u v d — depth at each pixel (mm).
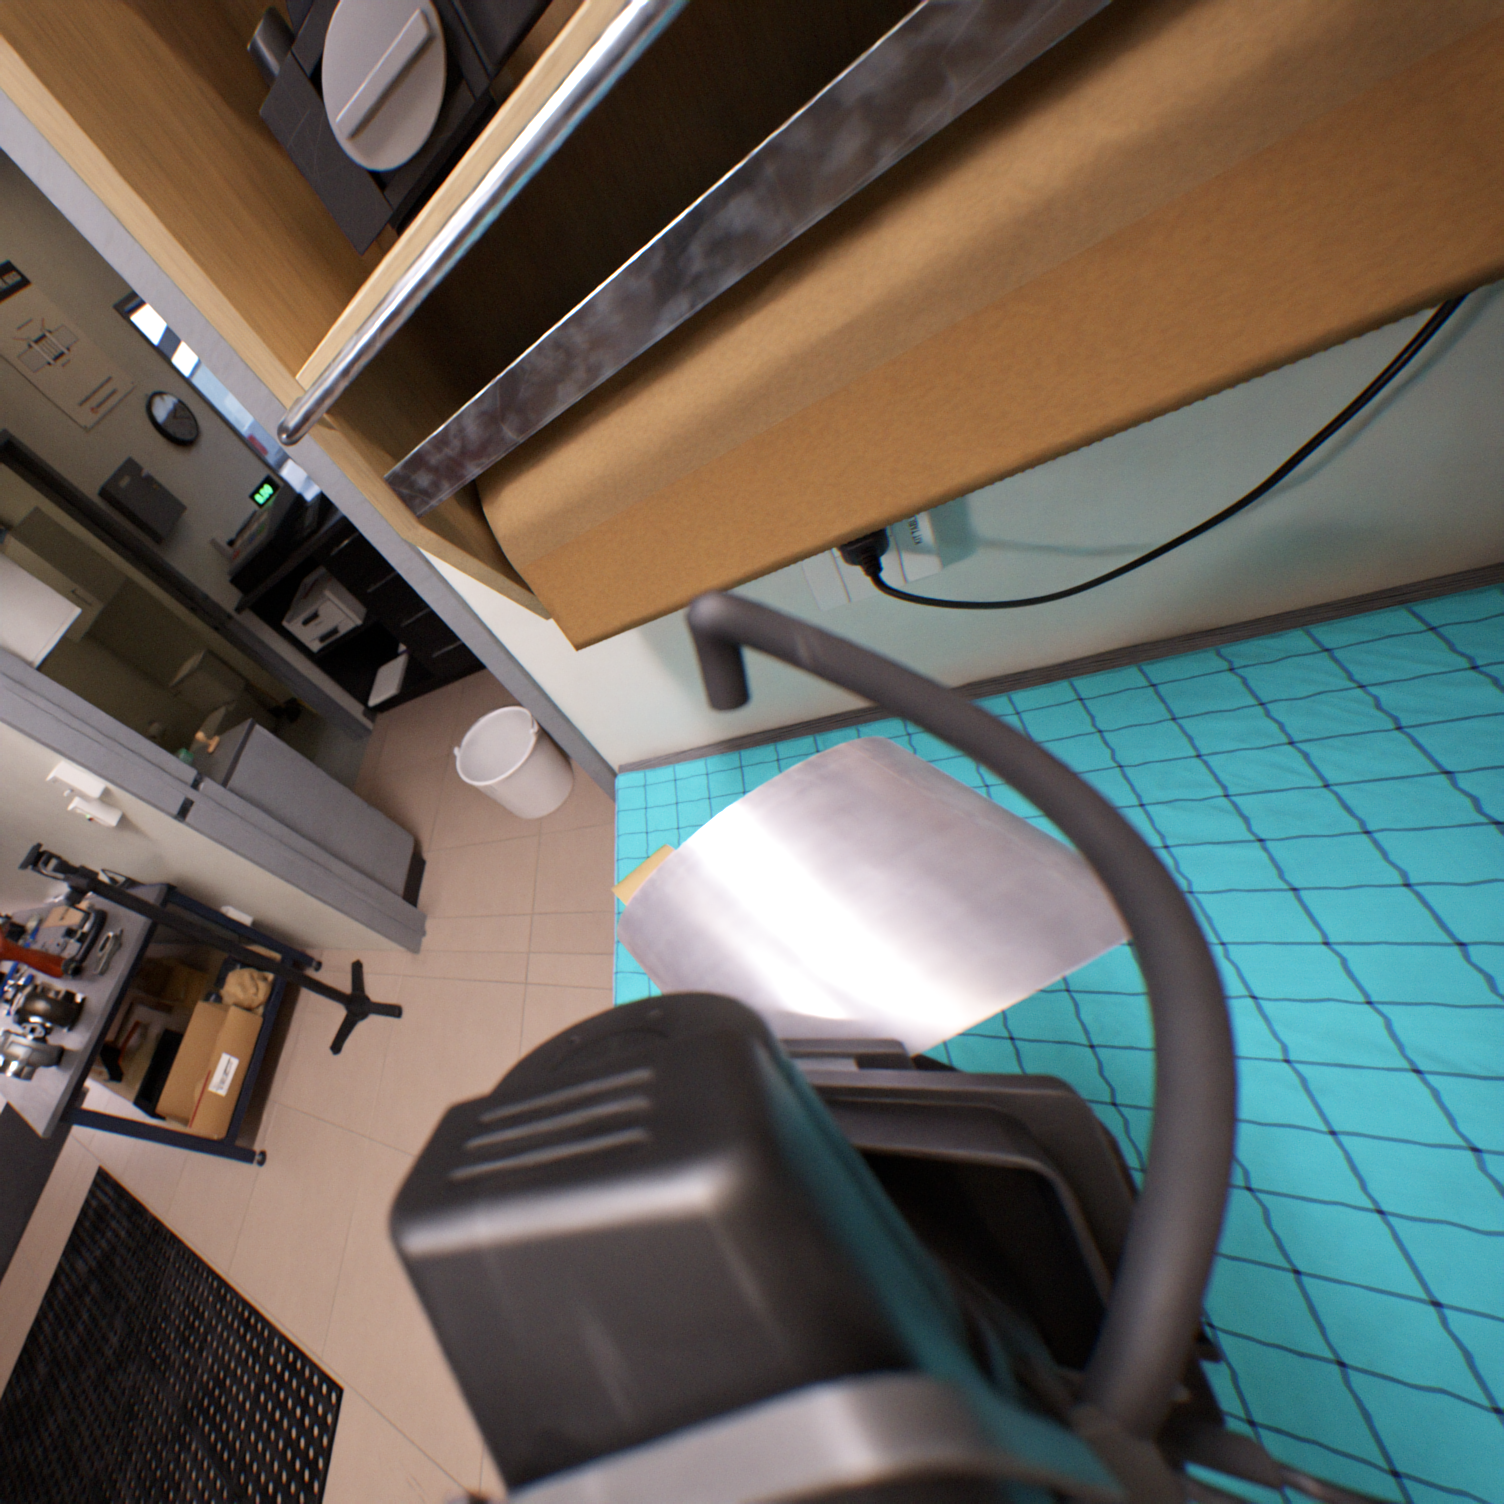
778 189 183
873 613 503
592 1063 87
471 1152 83
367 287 234
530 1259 63
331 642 2705
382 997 1909
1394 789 337
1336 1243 281
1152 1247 86
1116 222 194
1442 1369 251
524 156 164
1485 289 280
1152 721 425
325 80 233
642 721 697
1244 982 338
